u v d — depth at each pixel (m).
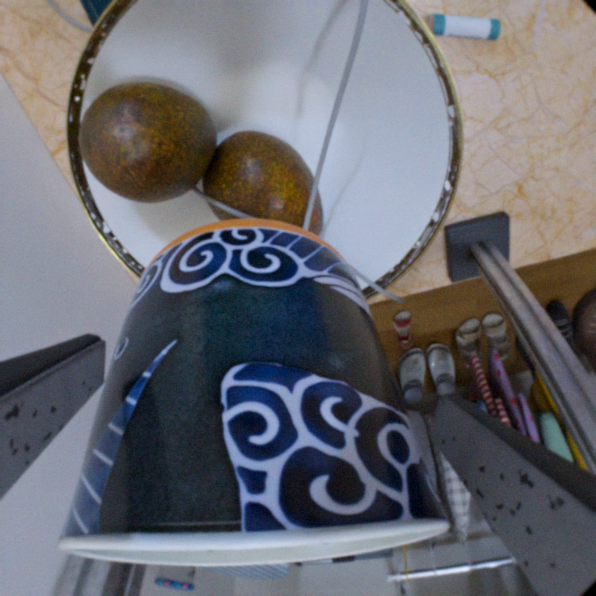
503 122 0.238
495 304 1.294
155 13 0.160
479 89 0.226
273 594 1.173
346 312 0.077
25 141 0.249
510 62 0.210
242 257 0.079
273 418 0.052
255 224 0.090
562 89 0.216
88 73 0.170
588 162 0.247
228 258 0.079
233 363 0.058
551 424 0.863
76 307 0.277
